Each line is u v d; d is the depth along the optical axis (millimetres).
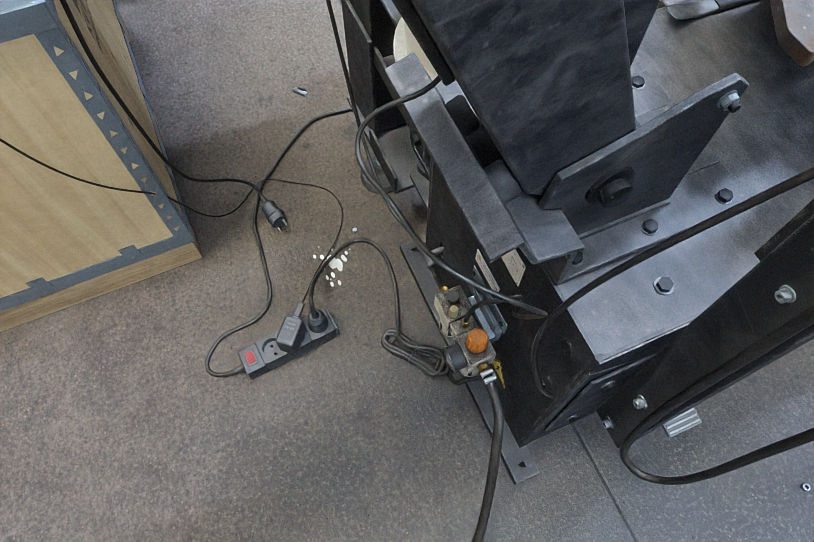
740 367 647
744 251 774
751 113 866
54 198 1065
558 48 452
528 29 421
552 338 823
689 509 1186
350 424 1255
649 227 764
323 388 1286
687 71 898
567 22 432
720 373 676
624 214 768
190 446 1236
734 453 1231
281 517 1181
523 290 859
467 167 611
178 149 1542
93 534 1168
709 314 689
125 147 1032
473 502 1192
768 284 587
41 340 1331
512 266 862
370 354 1317
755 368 652
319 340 1298
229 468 1219
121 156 1046
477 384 1263
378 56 1090
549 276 755
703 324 706
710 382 701
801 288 550
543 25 424
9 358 1314
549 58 458
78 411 1266
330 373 1300
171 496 1197
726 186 800
